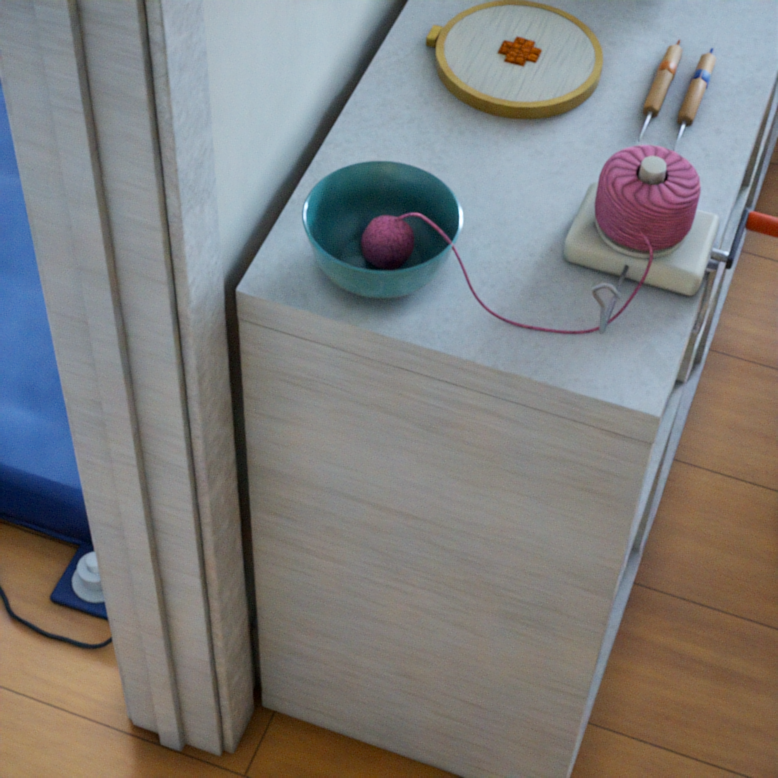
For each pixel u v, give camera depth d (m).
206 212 1.323
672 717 2.038
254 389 1.535
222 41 1.283
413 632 1.762
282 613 1.835
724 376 2.399
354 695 1.919
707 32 1.689
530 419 1.421
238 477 1.696
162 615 1.746
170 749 1.988
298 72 1.491
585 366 1.391
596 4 1.713
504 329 1.415
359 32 1.642
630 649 2.098
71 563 2.141
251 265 1.454
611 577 1.554
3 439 2.155
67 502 2.112
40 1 1.122
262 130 1.441
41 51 1.177
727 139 1.583
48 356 2.245
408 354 1.415
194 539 1.616
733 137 1.585
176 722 1.927
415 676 1.833
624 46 1.669
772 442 2.323
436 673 1.811
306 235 1.481
